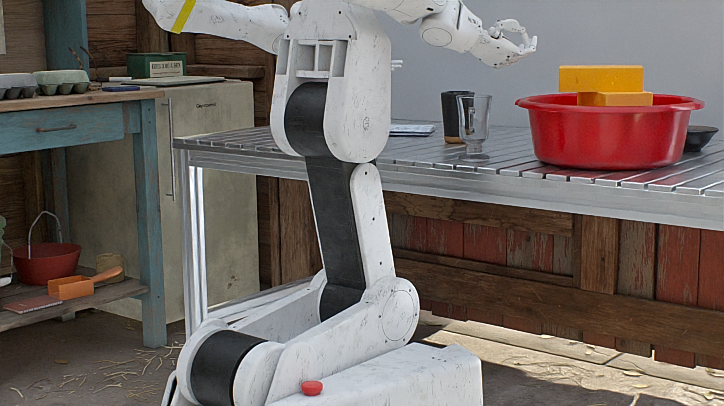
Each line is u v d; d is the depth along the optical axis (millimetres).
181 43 4007
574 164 2167
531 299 3293
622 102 2170
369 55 1993
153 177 3275
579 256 3169
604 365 3158
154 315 3337
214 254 3618
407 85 3248
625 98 2169
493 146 2583
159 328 3360
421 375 1994
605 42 2803
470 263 3434
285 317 2132
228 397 1870
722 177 2056
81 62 3463
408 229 3600
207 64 4042
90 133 3062
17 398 2932
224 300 3680
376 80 2017
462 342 3378
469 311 3485
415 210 3538
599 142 2123
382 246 2140
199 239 2913
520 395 2903
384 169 2399
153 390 2981
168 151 3408
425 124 3136
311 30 2032
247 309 3099
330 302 2171
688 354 3007
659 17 2696
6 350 3360
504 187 2210
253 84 3894
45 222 3676
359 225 2081
